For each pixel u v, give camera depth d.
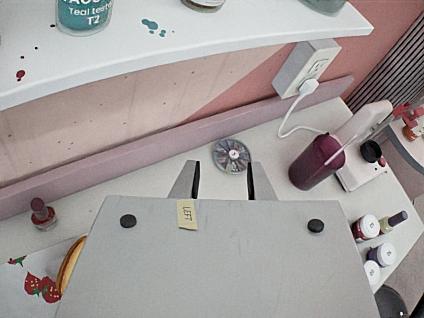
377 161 0.620
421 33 0.640
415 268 1.644
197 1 0.183
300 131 0.652
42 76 0.133
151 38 0.166
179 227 0.109
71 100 0.310
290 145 0.623
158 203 0.121
